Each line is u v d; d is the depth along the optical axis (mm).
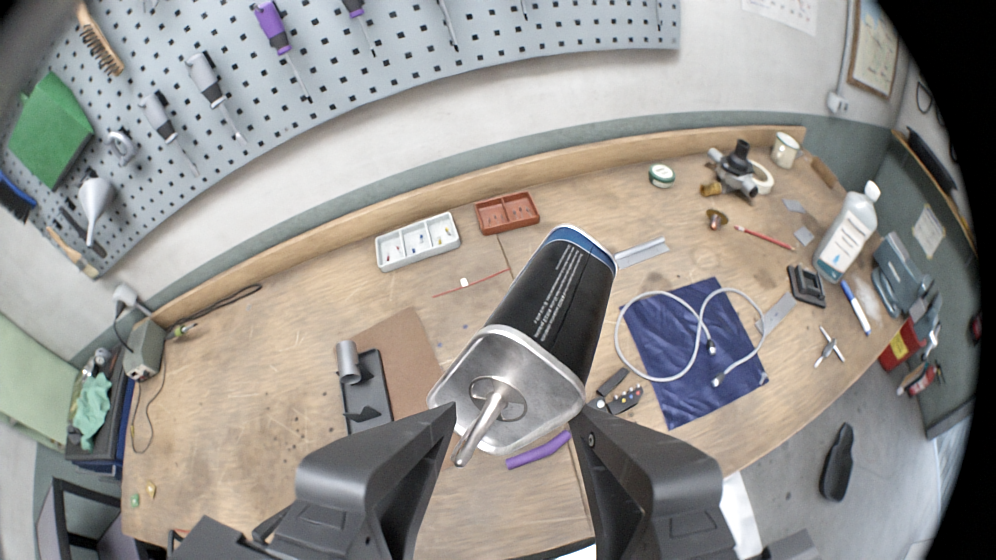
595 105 576
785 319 404
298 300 727
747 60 416
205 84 349
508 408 137
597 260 168
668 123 608
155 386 747
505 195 688
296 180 628
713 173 610
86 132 305
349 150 601
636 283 533
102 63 238
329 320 670
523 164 665
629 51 463
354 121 551
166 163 470
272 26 314
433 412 124
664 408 420
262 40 356
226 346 726
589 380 478
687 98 544
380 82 475
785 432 324
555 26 412
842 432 716
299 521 64
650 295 515
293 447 546
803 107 477
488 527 409
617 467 78
